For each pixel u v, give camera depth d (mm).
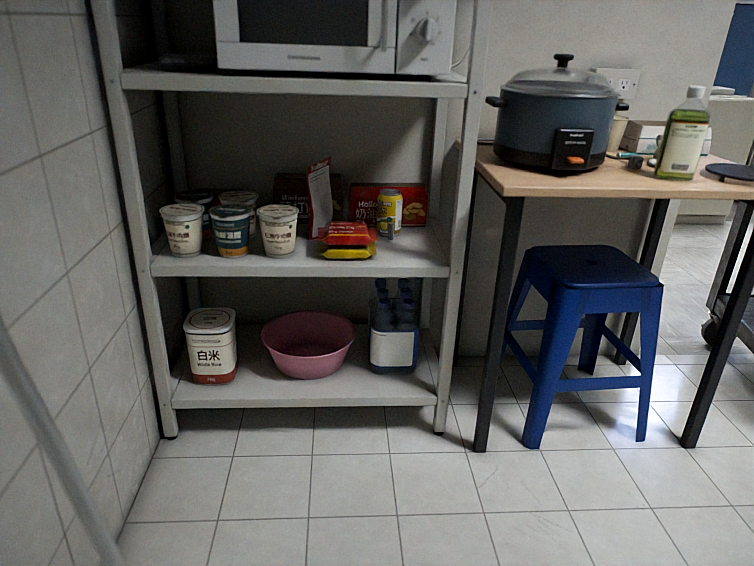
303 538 1194
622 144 1498
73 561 978
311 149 1541
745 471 1424
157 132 1431
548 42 1461
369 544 1186
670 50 1489
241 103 1476
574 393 1703
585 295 1331
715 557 1187
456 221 1241
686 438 1486
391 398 1441
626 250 1741
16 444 803
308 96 1479
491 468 1402
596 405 1653
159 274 1249
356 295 1747
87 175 1030
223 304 1730
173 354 1576
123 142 1120
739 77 3269
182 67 1131
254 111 1487
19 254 810
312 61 1087
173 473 1350
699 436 1542
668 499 1330
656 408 1650
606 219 1691
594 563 1163
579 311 1344
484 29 1073
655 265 1771
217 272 1256
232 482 1330
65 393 948
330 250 1284
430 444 1475
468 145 1168
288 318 1631
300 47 1074
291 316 1636
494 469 1400
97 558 1077
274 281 1707
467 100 1130
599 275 1374
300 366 1457
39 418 604
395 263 1296
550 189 1118
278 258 1297
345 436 1491
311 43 1080
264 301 1735
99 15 1020
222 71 1184
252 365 1550
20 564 814
